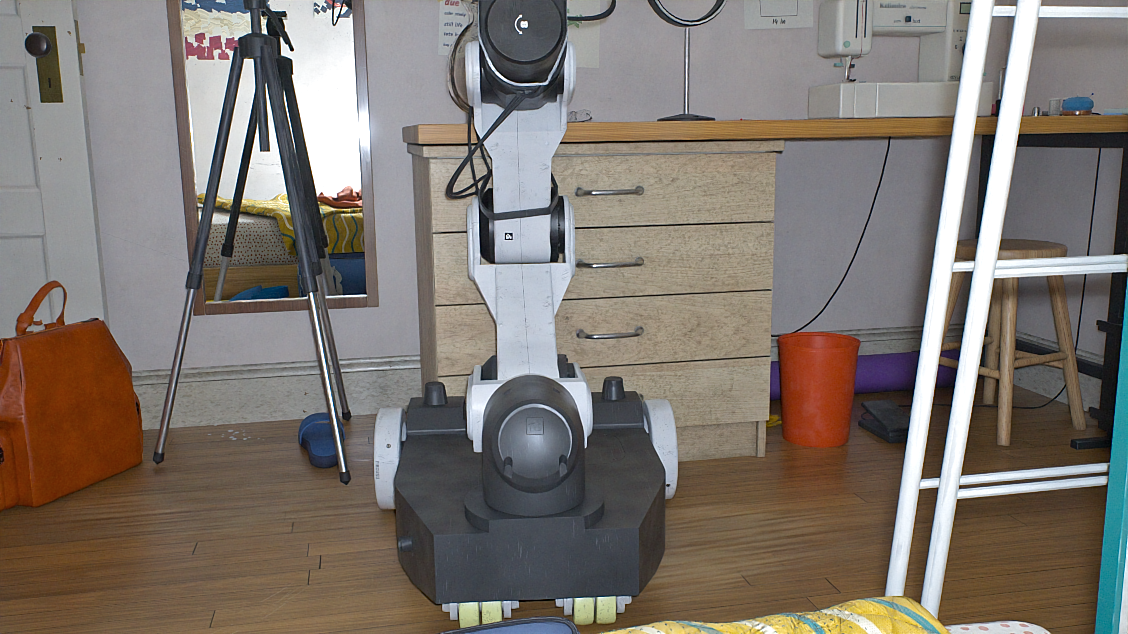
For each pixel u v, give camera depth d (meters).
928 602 0.879
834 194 2.784
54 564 1.717
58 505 1.993
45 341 2.007
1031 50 0.725
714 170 2.061
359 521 1.885
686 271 2.088
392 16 2.458
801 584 1.599
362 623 1.492
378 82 2.480
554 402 1.402
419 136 1.889
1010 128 0.742
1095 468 0.900
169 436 2.442
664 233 2.063
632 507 1.482
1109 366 2.355
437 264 1.978
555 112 1.695
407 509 1.521
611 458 1.706
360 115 2.458
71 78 2.198
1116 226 2.312
